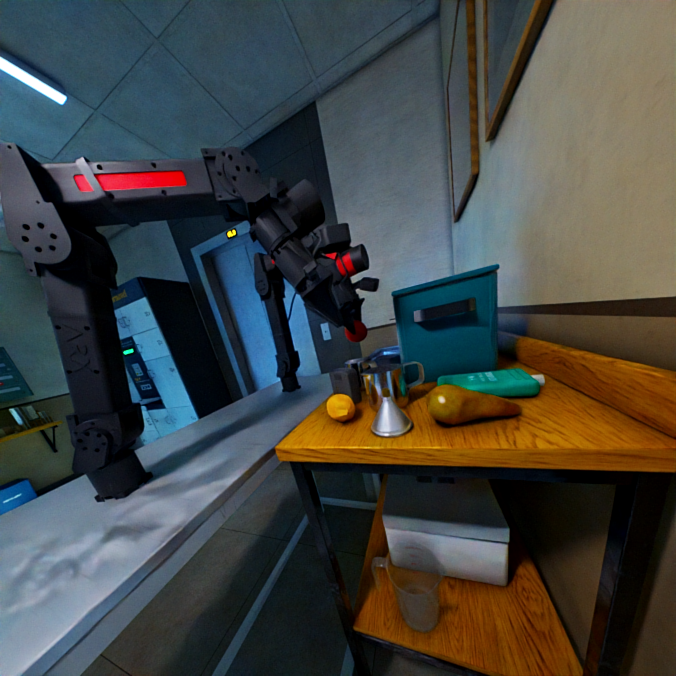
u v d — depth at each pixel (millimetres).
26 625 186
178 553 253
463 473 301
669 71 221
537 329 521
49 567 242
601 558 386
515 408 304
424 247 1567
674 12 212
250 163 306
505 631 471
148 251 2373
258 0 1010
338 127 1498
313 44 1205
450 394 303
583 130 332
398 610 542
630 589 277
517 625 475
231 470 359
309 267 298
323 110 1494
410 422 346
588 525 412
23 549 280
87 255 285
